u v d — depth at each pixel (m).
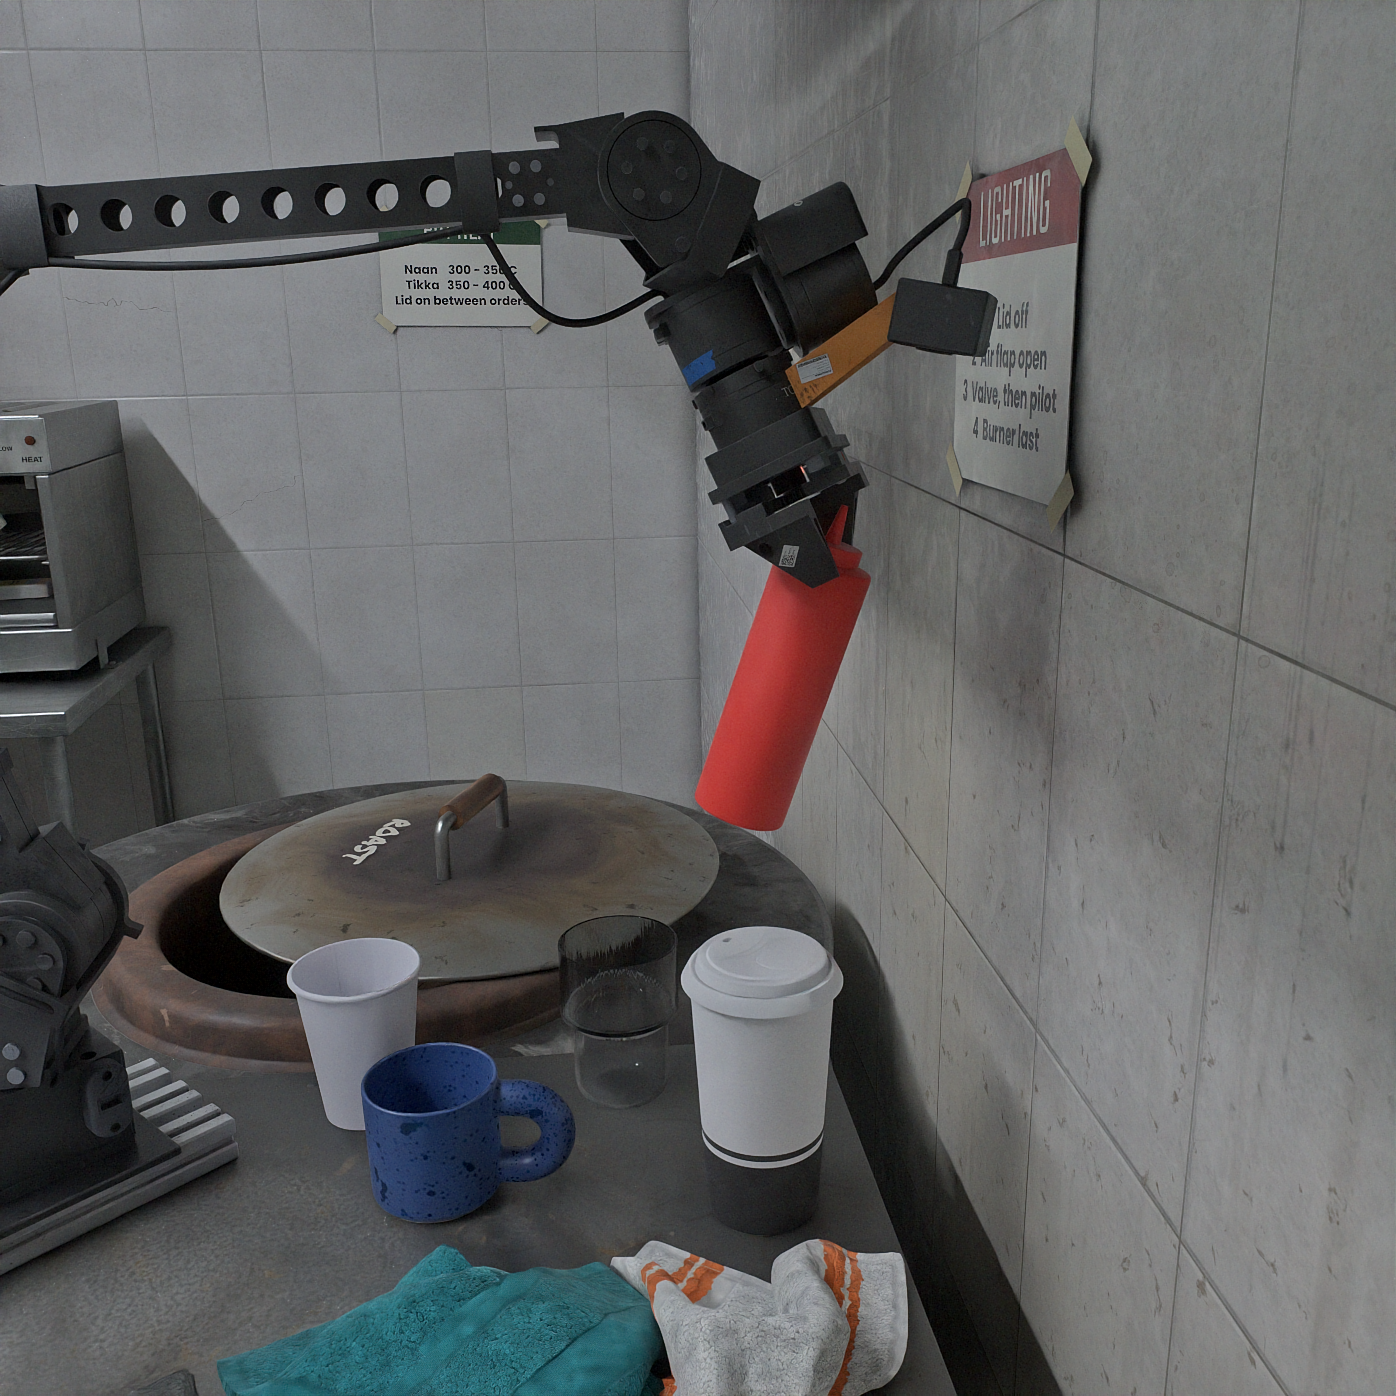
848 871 1.389
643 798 1.439
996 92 0.834
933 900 1.067
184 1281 0.781
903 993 1.179
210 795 2.770
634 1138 0.909
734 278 0.716
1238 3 0.543
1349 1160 0.503
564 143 0.693
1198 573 0.600
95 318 2.496
